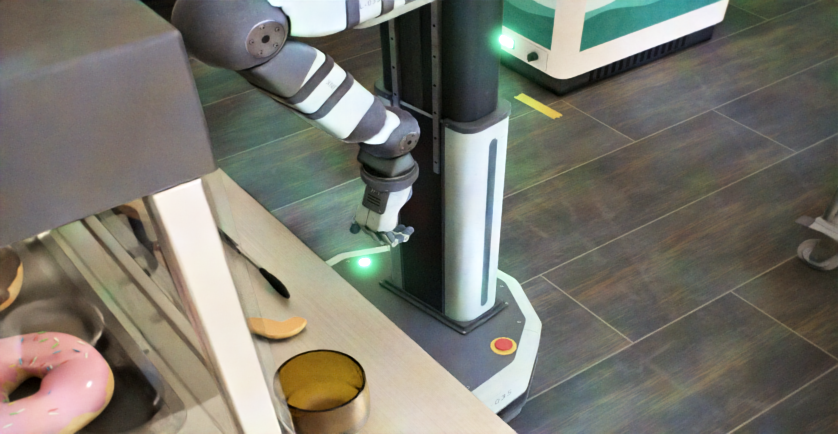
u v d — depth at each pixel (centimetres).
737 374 199.3
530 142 265.7
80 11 31.0
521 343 177.5
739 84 287.6
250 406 48.2
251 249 103.7
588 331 209.5
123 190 33.2
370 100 92.5
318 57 83.1
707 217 239.2
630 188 248.8
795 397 194.3
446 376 89.3
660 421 190.1
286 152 263.8
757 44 306.1
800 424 189.0
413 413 86.0
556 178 252.7
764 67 295.0
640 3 269.5
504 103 142.0
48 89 28.7
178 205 35.3
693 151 261.2
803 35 310.2
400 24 132.2
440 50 129.3
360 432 84.4
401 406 86.6
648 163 257.2
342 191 249.7
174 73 30.9
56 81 28.7
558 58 270.2
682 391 196.0
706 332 208.7
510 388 173.2
